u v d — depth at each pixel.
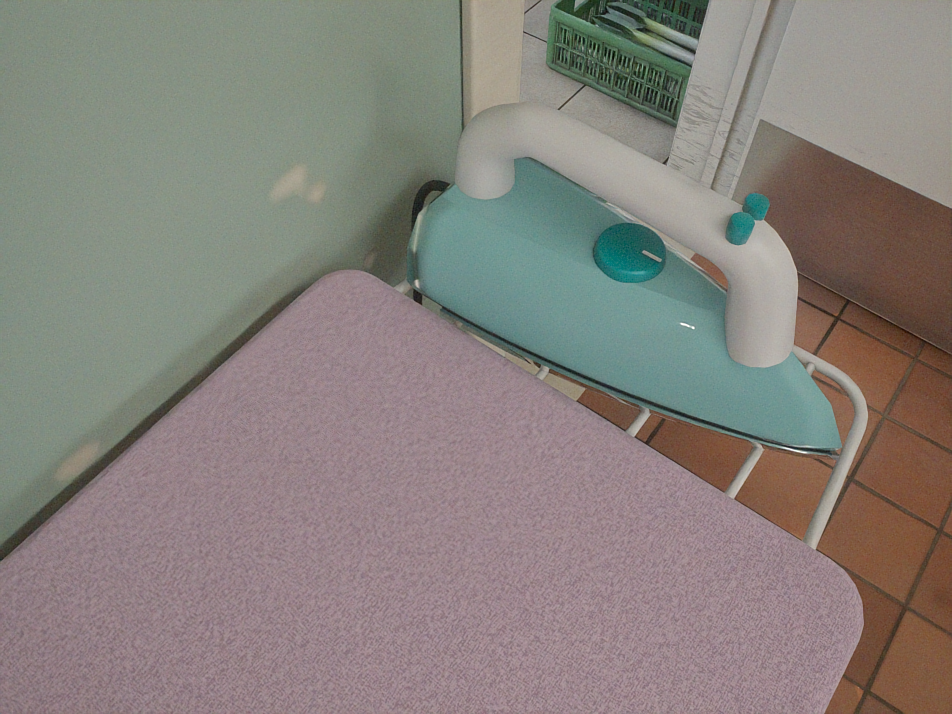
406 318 0.511
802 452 0.470
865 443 1.450
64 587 0.413
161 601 0.409
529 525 0.432
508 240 0.476
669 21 2.171
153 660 0.392
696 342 0.448
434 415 0.471
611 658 0.393
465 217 0.486
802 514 1.373
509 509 0.437
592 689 0.385
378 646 0.396
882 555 1.331
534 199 0.491
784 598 0.410
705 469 1.421
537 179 0.501
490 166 0.471
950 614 1.275
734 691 0.384
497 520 0.434
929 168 1.332
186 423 0.468
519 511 0.437
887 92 1.295
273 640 0.398
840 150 1.418
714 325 0.442
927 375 1.533
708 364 0.451
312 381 0.484
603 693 0.384
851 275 1.576
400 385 0.483
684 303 0.446
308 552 0.424
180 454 0.456
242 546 0.425
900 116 1.307
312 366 0.490
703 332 0.444
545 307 0.476
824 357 1.557
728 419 0.470
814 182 1.494
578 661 0.392
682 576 0.416
